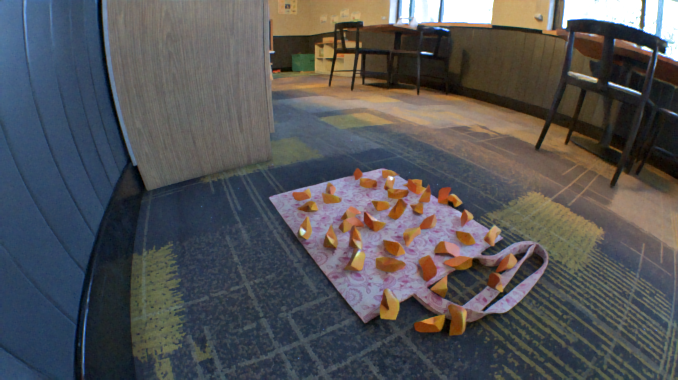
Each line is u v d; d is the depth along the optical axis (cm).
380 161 88.6
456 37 238.9
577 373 25.7
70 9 20.3
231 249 48.9
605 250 50.0
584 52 125.6
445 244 48.0
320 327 35.7
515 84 209.7
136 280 38.6
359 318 37.4
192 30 51.0
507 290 41.8
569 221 61.1
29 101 15.5
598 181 87.9
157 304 35.2
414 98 215.1
